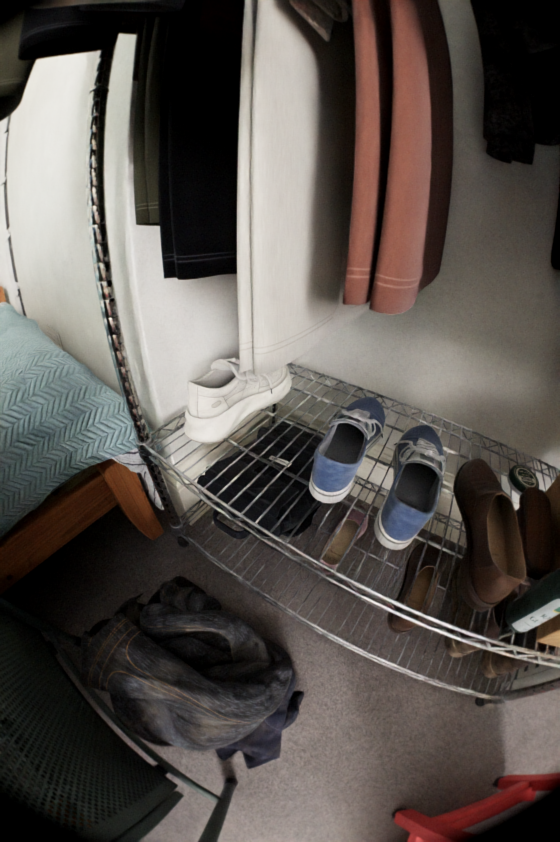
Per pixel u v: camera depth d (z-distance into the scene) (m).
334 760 0.242
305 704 0.362
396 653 0.441
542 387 0.397
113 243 0.373
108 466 0.494
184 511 0.695
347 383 0.643
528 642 0.230
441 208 0.251
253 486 0.471
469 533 0.294
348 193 0.264
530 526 0.257
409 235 0.138
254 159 0.143
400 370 0.589
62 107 0.265
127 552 0.638
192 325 0.523
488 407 0.494
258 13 0.054
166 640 0.306
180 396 0.568
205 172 0.202
